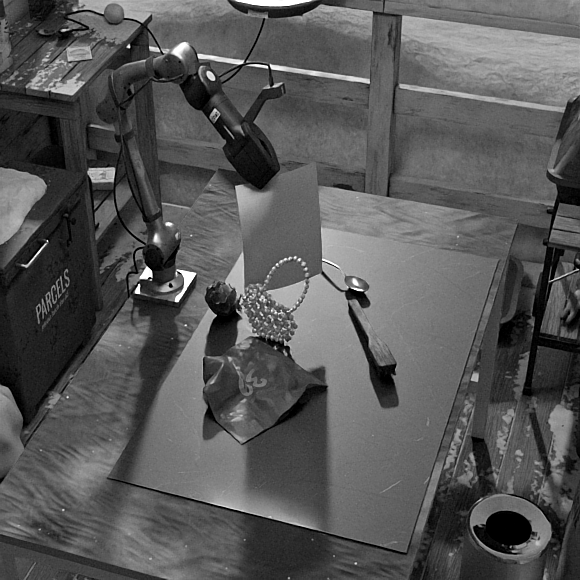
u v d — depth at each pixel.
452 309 2.919
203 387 2.716
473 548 3.008
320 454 2.544
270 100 4.466
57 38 3.987
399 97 4.038
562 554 3.248
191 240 3.174
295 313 2.919
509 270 4.210
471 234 3.170
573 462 3.605
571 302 3.785
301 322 2.892
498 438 3.690
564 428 3.719
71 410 2.670
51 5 4.141
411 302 2.944
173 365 2.782
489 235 3.165
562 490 3.518
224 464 2.526
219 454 2.550
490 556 2.965
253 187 2.658
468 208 4.203
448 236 3.165
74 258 3.817
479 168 4.285
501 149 4.251
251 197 2.658
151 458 2.544
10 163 3.782
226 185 3.381
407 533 2.369
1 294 3.424
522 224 4.168
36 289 3.605
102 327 4.154
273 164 2.612
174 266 2.957
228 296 2.859
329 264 3.034
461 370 2.744
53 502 2.456
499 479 3.558
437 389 2.696
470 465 3.604
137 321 2.912
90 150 4.648
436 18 3.775
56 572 3.317
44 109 3.769
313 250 2.803
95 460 2.547
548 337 3.706
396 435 2.584
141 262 4.448
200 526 2.398
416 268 3.053
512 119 3.944
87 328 4.020
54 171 3.739
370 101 4.059
